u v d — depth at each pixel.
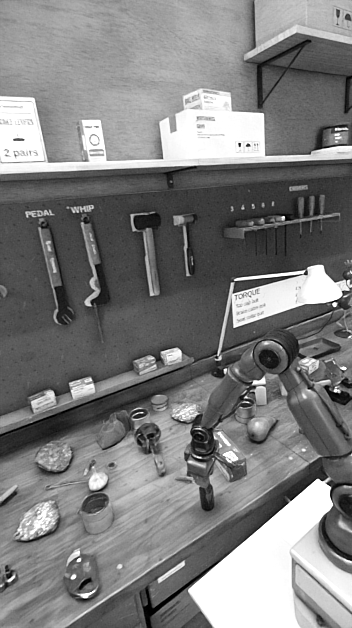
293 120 1.658
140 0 1.184
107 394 1.455
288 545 0.899
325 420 0.621
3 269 1.125
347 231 2.028
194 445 0.844
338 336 1.944
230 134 1.240
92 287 1.294
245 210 1.595
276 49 1.329
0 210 1.084
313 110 1.711
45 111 1.109
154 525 0.924
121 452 1.205
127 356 1.438
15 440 1.263
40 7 1.042
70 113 1.148
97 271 1.275
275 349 0.619
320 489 1.054
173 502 0.988
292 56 1.416
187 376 1.624
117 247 1.311
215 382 1.594
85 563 0.819
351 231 2.048
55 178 1.161
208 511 0.950
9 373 1.206
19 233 1.126
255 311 1.774
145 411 1.326
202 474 0.846
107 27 1.149
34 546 0.897
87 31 1.121
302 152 1.735
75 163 0.972
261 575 0.835
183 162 1.146
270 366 0.632
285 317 1.906
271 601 0.781
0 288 1.118
